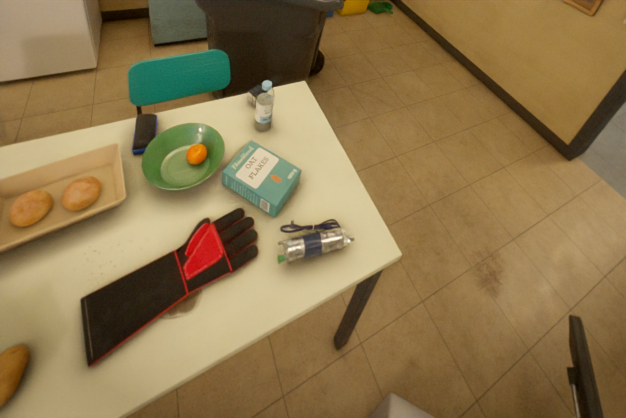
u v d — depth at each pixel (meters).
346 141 2.222
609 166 2.448
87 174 1.040
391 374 1.326
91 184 0.973
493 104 2.797
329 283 0.916
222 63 1.512
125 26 2.803
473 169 2.213
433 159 2.224
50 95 2.119
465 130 2.494
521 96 2.699
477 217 1.938
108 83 2.277
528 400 1.333
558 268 1.779
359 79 2.763
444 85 2.892
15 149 1.069
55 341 0.738
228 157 1.174
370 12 3.738
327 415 1.208
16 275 0.818
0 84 2.122
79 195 0.944
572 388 1.118
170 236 0.943
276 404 1.209
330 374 1.297
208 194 1.057
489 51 2.922
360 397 1.260
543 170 2.309
